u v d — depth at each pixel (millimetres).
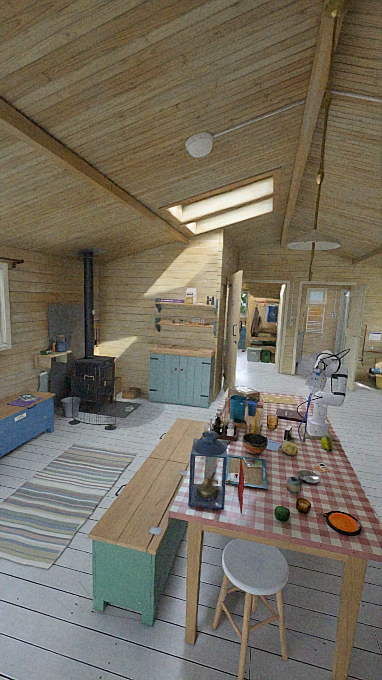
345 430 4079
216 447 1322
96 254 4484
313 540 1180
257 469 1646
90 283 4300
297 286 6735
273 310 7998
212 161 2519
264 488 1474
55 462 3015
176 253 4788
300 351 7849
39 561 1908
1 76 1337
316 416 2083
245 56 1532
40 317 3908
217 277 4687
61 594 1718
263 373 7026
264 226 5130
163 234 4255
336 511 1328
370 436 3931
